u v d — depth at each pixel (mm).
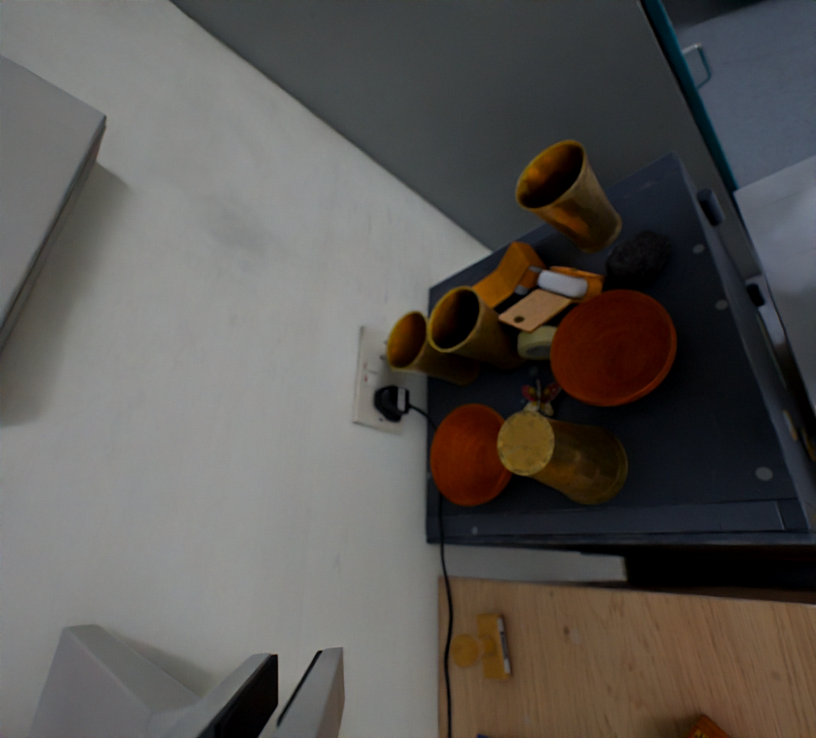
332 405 541
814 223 497
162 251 447
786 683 312
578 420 463
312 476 491
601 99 648
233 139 557
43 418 339
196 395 427
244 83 600
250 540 422
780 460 331
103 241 409
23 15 420
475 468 535
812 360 460
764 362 479
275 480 458
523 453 366
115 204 427
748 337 428
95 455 355
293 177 613
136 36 501
